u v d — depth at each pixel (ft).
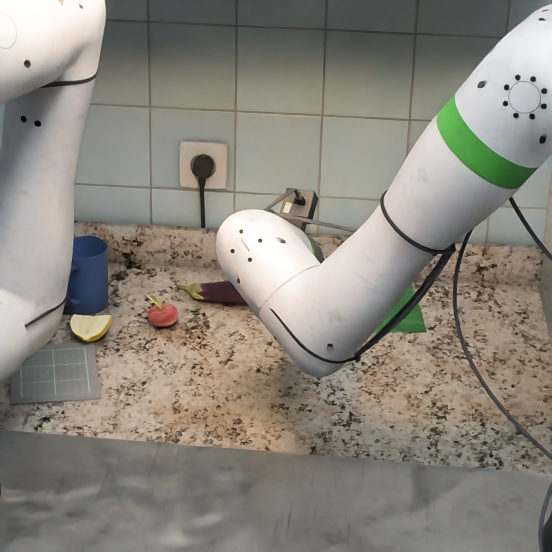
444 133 4.829
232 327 7.307
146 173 7.856
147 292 7.675
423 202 4.936
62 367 6.843
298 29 7.429
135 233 7.949
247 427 6.376
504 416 6.526
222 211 7.916
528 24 4.744
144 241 7.965
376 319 5.321
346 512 5.592
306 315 5.371
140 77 7.617
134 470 5.836
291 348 5.459
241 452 5.988
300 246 5.563
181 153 7.752
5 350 5.460
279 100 7.607
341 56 7.472
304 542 5.397
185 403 6.563
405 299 7.667
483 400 6.661
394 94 7.538
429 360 7.022
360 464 5.924
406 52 7.433
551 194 7.718
